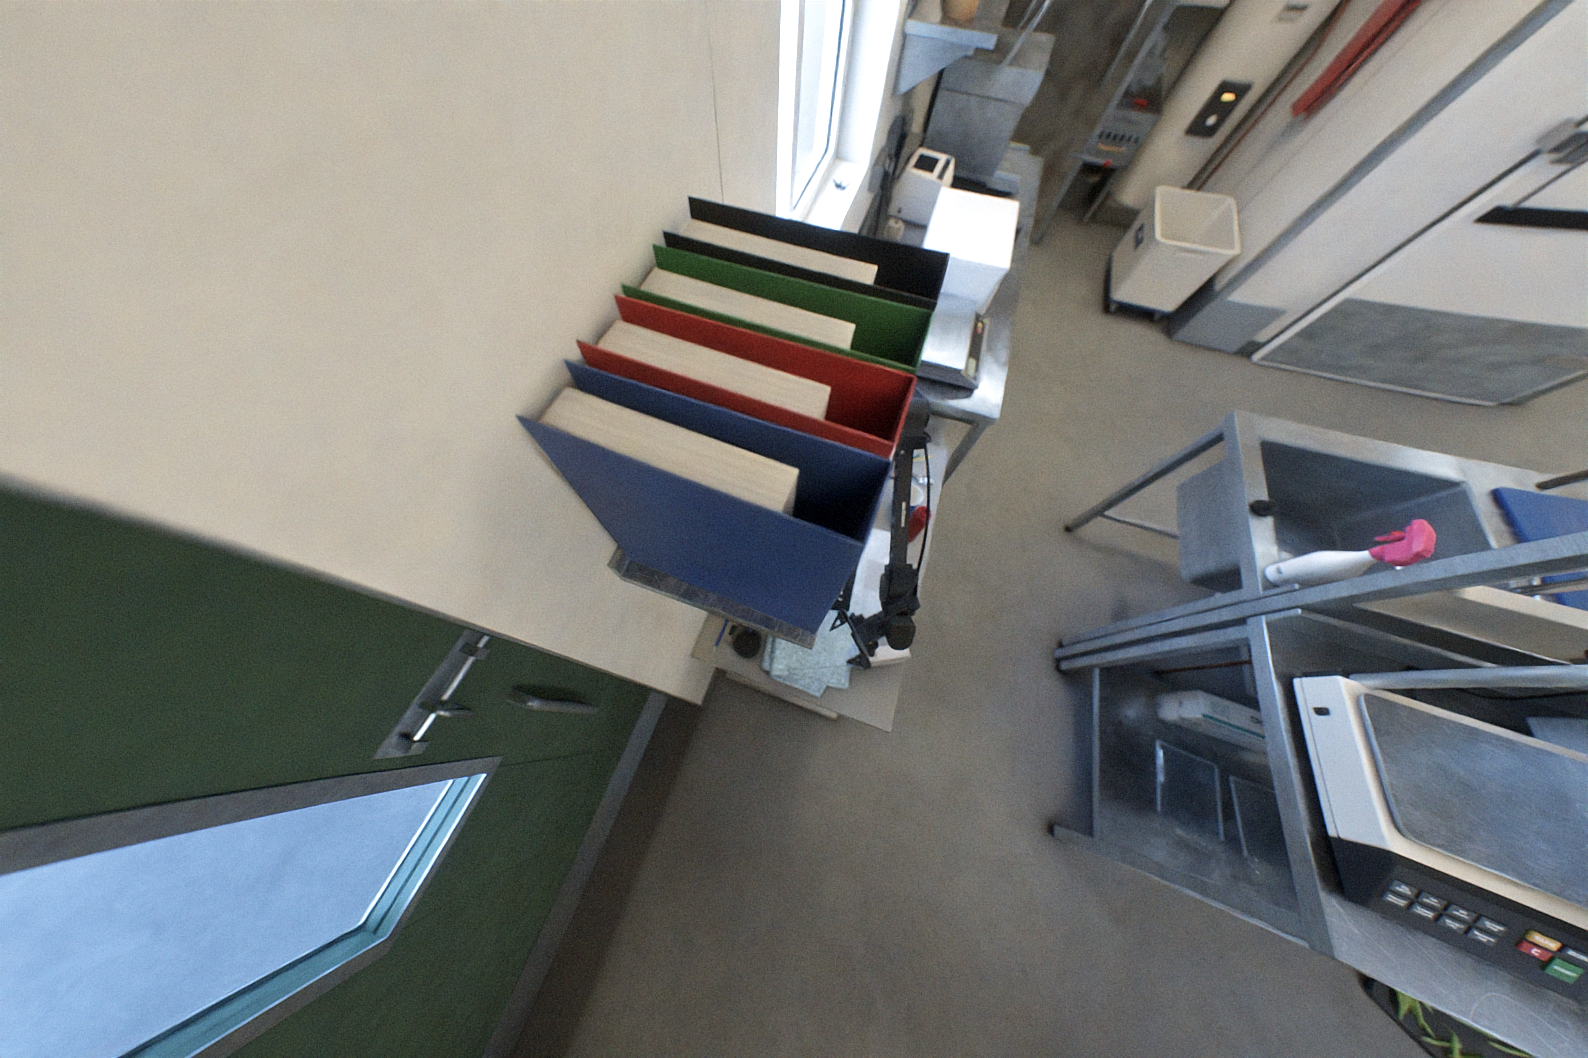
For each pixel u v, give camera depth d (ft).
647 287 1.380
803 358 1.276
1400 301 7.998
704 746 5.895
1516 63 6.139
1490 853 2.919
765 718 6.073
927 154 6.045
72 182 0.513
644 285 1.384
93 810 1.101
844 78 4.438
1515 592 3.503
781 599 1.619
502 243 0.966
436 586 1.081
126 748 1.104
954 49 4.645
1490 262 7.386
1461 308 7.899
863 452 1.089
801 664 3.985
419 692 1.834
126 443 0.588
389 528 0.923
